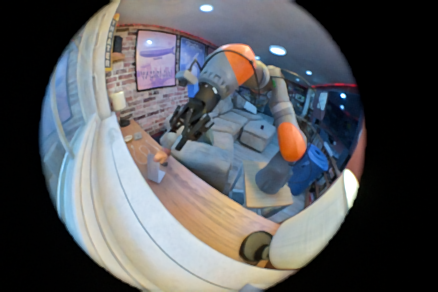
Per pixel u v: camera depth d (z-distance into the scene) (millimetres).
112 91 760
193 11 462
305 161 805
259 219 285
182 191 413
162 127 1589
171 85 1365
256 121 2243
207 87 205
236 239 227
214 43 1504
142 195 118
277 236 89
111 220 66
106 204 83
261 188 551
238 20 559
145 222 84
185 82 182
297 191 902
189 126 210
